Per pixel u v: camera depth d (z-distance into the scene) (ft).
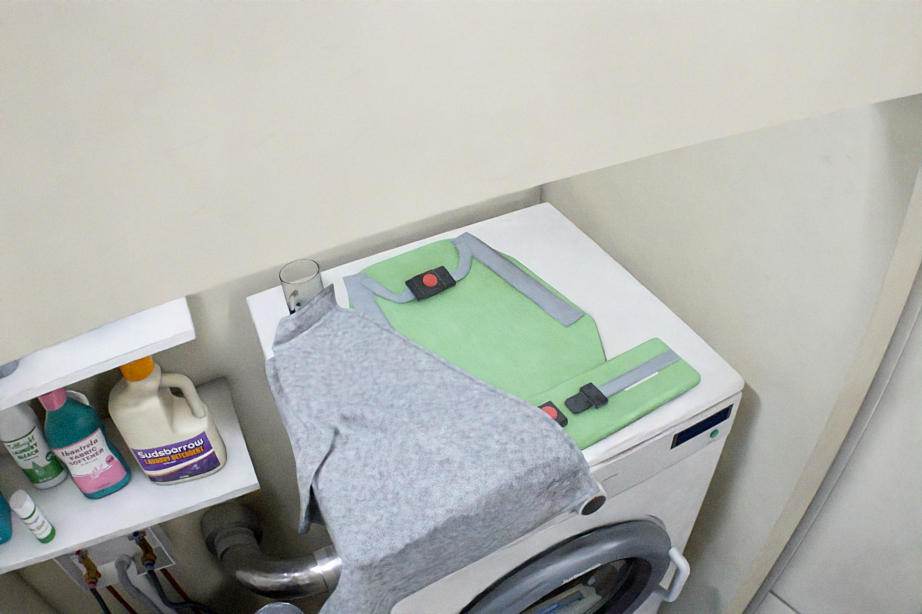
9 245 0.869
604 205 4.074
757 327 3.129
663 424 2.923
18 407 3.379
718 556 4.042
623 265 4.104
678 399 3.014
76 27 0.748
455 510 2.561
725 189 3.029
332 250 4.292
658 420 2.929
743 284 3.132
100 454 3.515
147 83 0.848
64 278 0.948
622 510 3.267
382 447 2.861
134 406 3.333
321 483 2.744
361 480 2.756
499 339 3.319
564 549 3.131
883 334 2.608
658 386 2.987
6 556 3.279
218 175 0.985
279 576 4.737
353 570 2.489
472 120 1.132
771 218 2.805
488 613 3.079
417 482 2.641
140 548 4.832
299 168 1.043
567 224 4.138
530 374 3.129
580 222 4.411
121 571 4.708
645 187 3.623
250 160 0.996
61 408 3.241
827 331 2.682
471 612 3.129
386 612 2.718
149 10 0.788
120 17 0.773
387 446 2.844
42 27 0.722
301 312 3.373
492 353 3.248
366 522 2.590
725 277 3.245
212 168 0.973
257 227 1.068
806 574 3.905
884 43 1.505
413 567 2.648
